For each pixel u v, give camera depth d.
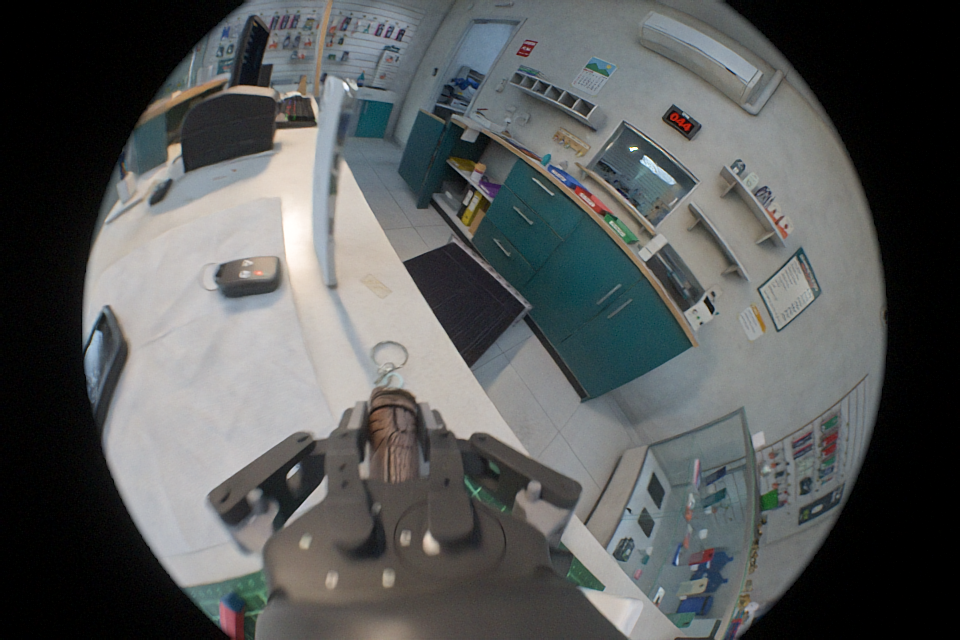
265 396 0.106
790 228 0.404
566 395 1.446
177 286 0.082
